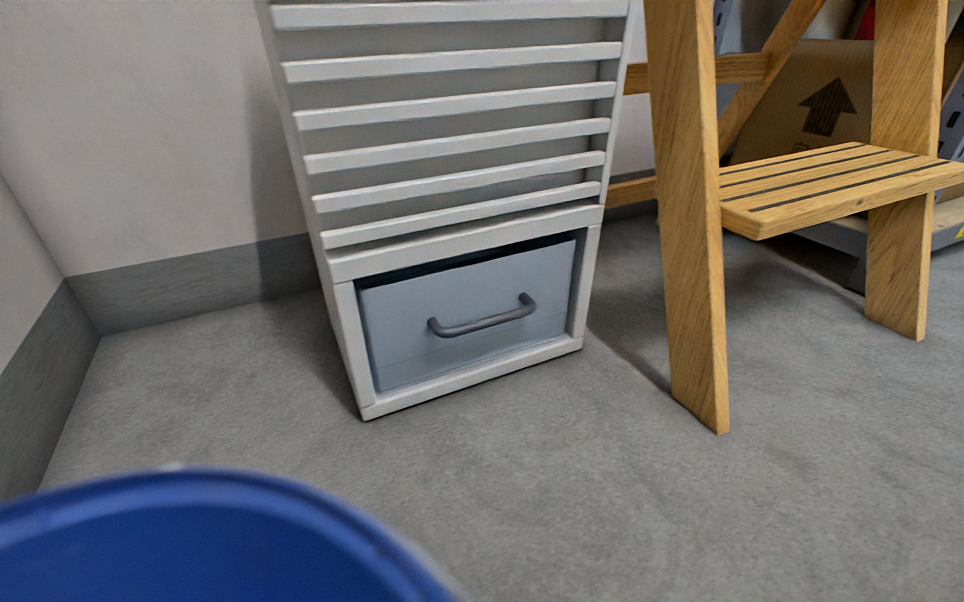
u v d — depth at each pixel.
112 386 0.599
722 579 0.378
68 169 0.574
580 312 0.587
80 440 0.523
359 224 0.432
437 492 0.454
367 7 0.318
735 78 0.689
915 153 0.586
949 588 0.368
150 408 0.563
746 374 0.587
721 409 0.499
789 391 0.559
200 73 0.580
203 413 0.554
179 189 0.637
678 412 0.535
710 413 0.506
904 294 0.634
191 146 0.617
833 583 0.373
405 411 0.548
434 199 0.452
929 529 0.409
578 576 0.383
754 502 0.436
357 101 0.376
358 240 0.406
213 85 0.592
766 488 0.448
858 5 0.781
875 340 0.639
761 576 0.379
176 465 0.201
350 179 0.407
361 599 0.174
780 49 0.682
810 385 0.567
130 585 0.193
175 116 0.592
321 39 0.343
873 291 0.667
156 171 0.615
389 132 0.400
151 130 0.589
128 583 0.193
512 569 0.389
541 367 0.609
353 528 0.164
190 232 0.671
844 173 0.522
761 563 0.388
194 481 0.180
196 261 0.696
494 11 0.355
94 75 0.540
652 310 0.717
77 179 0.583
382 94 0.381
